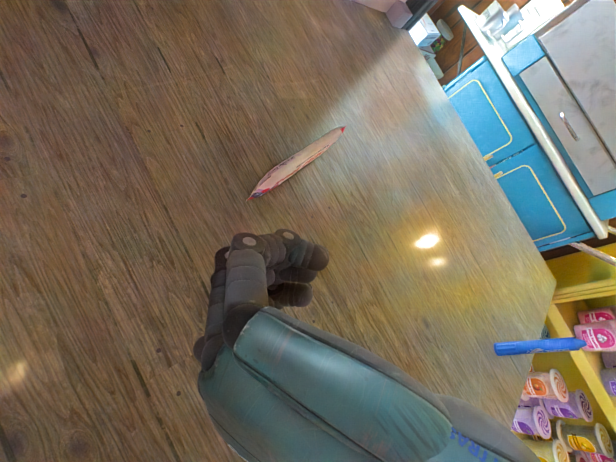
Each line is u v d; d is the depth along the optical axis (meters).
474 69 0.916
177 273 0.225
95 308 0.189
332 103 0.432
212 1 0.363
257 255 0.117
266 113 0.345
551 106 0.830
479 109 0.933
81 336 0.180
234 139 0.304
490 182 0.687
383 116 0.507
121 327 0.193
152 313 0.206
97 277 0.196
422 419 0.076
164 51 0.294
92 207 0.209
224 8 0.372
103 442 0.169
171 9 0.320
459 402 0.086
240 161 0.298
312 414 0.081
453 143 0.645
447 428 0.077
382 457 0.075
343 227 0.348
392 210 0.419
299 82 0.404
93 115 0.233
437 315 0.389
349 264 0.332
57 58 0.233
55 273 0.184
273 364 0.083
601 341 1.042
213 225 0.256
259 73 0.364
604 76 0.749
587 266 1.134
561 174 0.836
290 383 0.081
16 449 0.150
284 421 0.086
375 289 0.341
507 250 0.599
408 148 0.516
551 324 1.443
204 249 0.244
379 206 0.405
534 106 0.866
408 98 0.596
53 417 0.162
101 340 0.185
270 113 0.349
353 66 0.511
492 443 0.076
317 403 0.079
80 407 0.169
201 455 0.193
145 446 0.179
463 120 0.971
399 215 0.424
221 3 0.372
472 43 1.354
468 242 0.515
